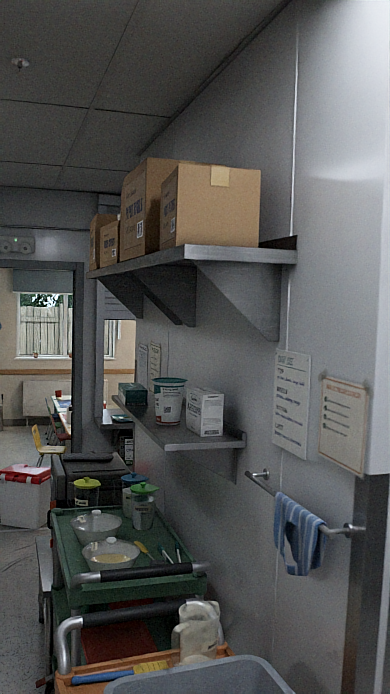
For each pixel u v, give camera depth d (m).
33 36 1.859
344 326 1.338
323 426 1.418
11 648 3.135
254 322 1.633
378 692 1.299
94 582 1.860
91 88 2.331
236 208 1.579
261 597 1.759
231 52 1.954
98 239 2.863
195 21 1.737
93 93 2.389
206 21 1.735
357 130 1.286
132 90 2.348
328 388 1.397
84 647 2.195
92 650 2.205
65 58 2.034
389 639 1.293
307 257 1.504
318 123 1.449
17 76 2.211
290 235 1.590
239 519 1.931
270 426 1.711
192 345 2.426
